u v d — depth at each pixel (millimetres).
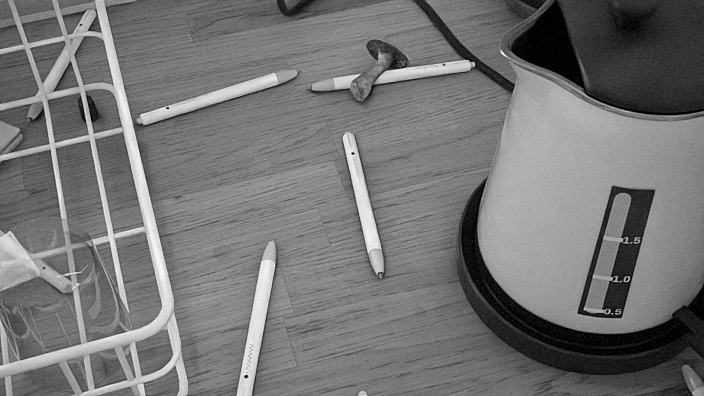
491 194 634
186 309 689
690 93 503
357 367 656
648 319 622
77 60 853
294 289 697
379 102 811
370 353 663
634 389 641
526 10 851
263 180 762
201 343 671
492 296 670
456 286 695
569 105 526
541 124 551
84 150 787
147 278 707
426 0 891
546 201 576
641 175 532
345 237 725
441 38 858
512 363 655
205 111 810
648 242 569
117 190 759
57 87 833
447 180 756
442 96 813
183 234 731
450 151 775
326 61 844
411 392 644
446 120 796
